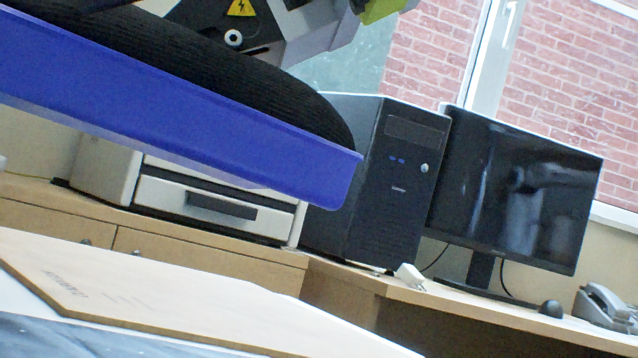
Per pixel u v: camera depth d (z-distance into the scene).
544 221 2.773
